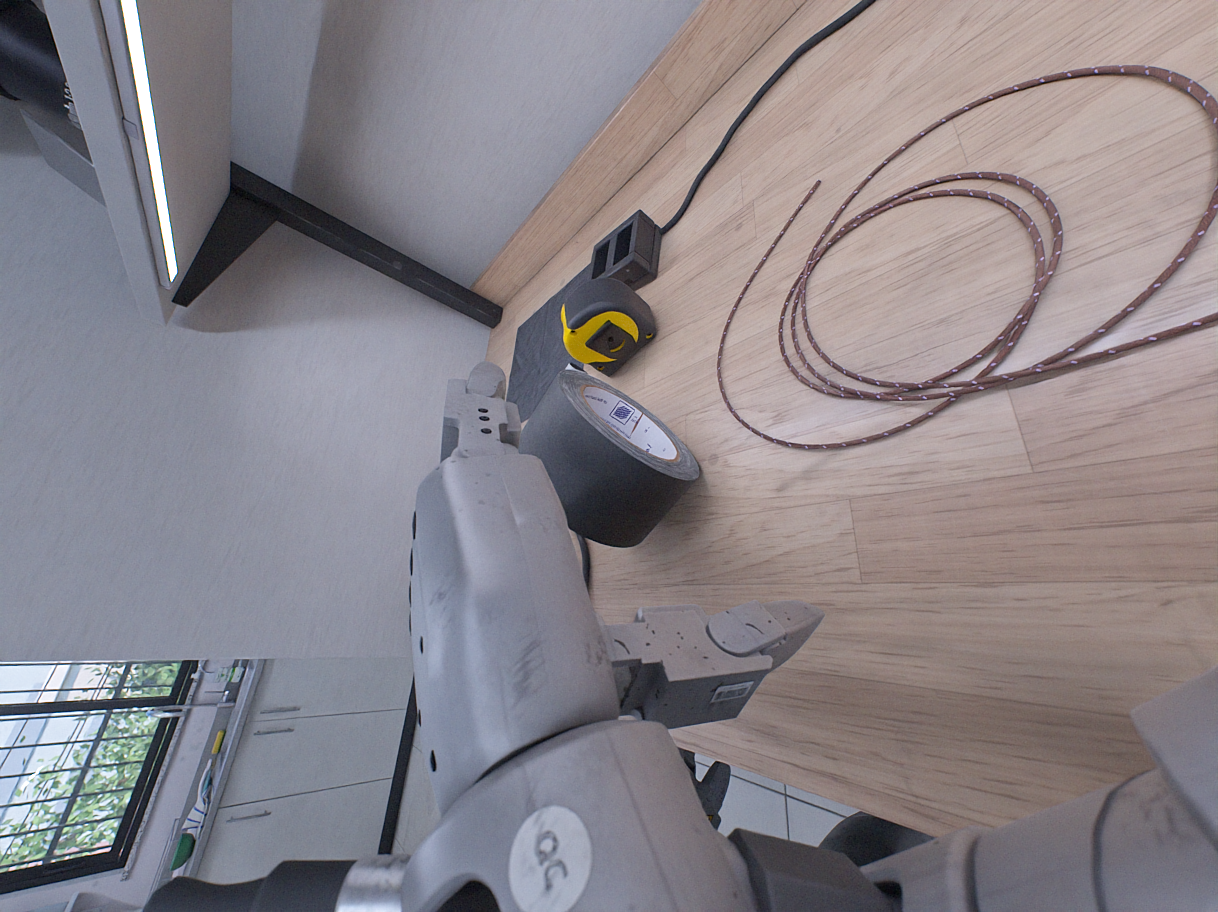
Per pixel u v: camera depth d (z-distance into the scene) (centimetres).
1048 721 14.7
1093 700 14.1
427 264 70.0
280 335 55.7
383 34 41.8
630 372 39.4
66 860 204.5
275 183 57.8
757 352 28.8
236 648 46.2
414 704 263.6
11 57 27.2
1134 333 15.7
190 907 7.5
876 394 21.5
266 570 49.3
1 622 36.9
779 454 25.4
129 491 43.6
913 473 19.8
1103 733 13.8
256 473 50.8
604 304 34.2
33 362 41.4
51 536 39.7
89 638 39.8
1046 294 18.0
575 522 24.6
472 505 10.5
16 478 39.1
